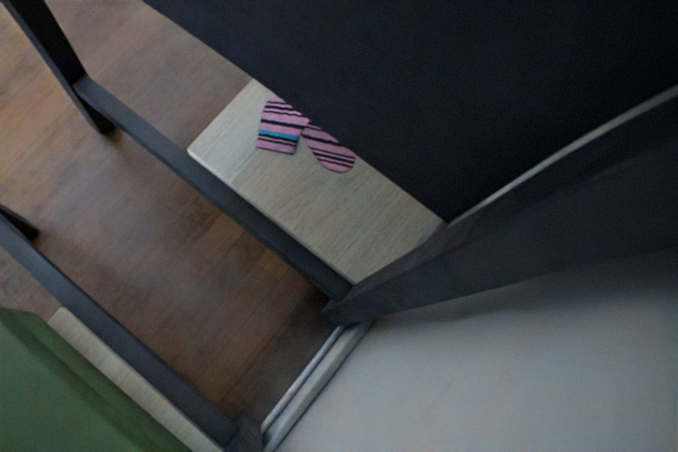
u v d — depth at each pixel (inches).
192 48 32.74
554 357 7.90
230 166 22.91
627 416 5.95
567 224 6.47
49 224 29.86
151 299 28.88
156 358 21.65
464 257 9.62
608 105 6.45
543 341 8.60
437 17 7.02
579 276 9.09
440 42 7.39
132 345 21.70
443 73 7.92
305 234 22.21
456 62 7.50
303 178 22.81
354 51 9.12
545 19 6.06
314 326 28.62
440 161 10.16
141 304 28.81
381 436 12.60
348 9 8.22
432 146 9.92
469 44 7.02
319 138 23.17
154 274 29.23
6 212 25.14
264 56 11.64
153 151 24.03
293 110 23.19
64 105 31.71
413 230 22.30
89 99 24.49
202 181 23.48
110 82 32.11
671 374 6.02
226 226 29.95
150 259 29.43
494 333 10.90
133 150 31.01
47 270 22.42
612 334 7.10
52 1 33.60
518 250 7.94
